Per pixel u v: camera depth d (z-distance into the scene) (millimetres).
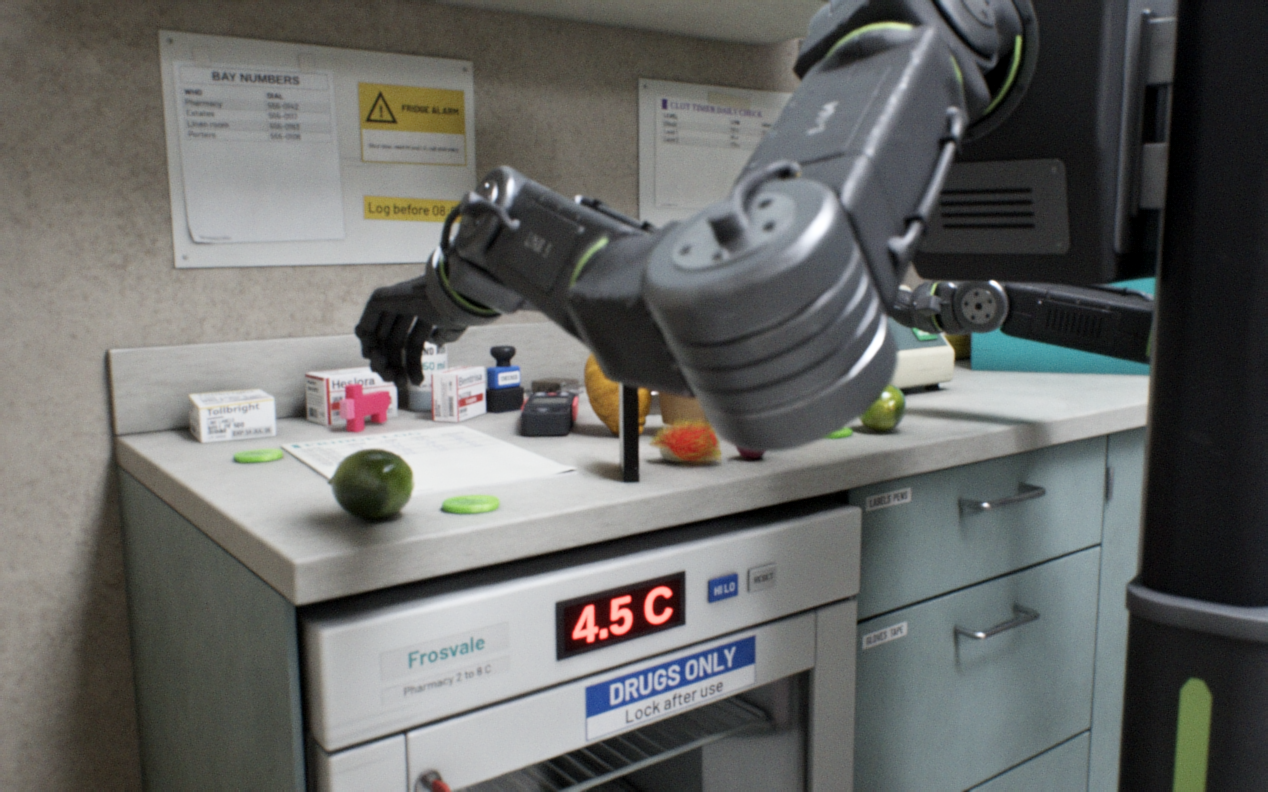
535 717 919
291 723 817
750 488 1045
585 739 954
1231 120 690
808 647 1117
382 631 821
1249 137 685
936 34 596
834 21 643
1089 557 1485
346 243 1405
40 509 1229
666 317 451
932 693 1303
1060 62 717
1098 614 1519
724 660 1046
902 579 1242
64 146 1201
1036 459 1379
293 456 1137
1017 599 1390
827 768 1158
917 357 1528
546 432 1237
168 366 1277
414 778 855
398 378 845
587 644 938
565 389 1476
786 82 1842
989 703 1379
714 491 1017
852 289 448
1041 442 1337
